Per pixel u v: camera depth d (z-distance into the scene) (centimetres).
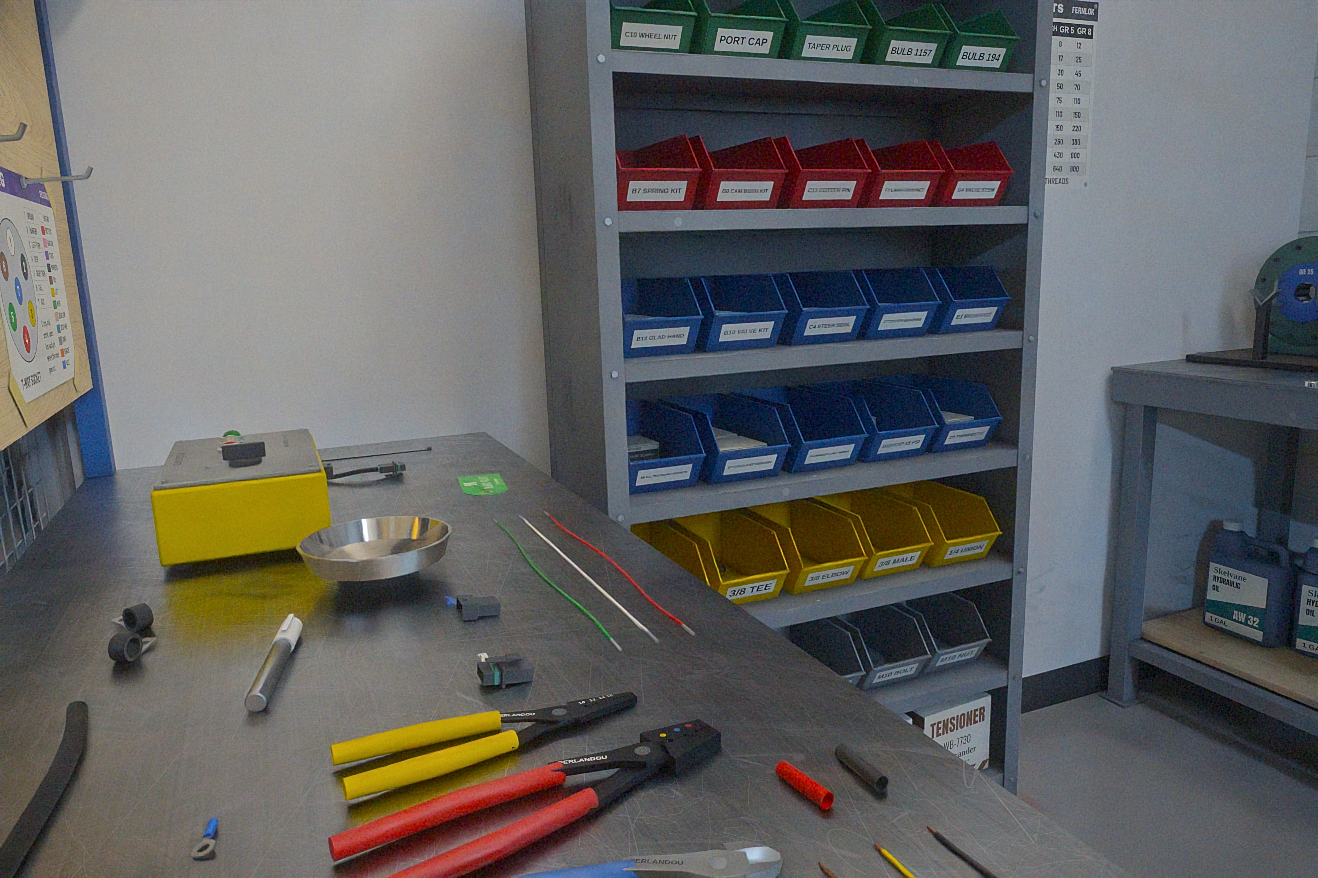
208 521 95.1
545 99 156.6
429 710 63.6
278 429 158.0
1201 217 237.7
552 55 150.7
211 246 149.4
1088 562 242.2
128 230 144.4
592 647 73.0
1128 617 239.1
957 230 196.0
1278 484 256.1
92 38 138.5
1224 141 236.5
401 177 159.1
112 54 139.8
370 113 155.5
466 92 161.0
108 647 72.8
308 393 158.9
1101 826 193.2
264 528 97.4
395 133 157.6
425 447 157.2
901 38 159.6
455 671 69.6
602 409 146.3
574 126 144.6
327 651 74.0
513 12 161.9
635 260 177.3
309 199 153.9
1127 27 217.6
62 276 126.7
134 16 140.1
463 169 163.0
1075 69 213.4
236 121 147.8
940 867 45.5
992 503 195.1
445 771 54.9
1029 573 234.4
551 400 172.3
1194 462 252.3
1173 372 216.3
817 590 175.7
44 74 131.0
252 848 49.0
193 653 74.6
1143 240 231.0
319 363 158.8
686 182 148.9
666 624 77.1
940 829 48.5
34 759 58.9
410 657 72.3
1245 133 239.0
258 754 58.5
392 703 64.8
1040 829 48.2
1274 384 194.1
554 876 43.8
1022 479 183.7
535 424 176.0
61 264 127.6
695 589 85.1
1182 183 233.1
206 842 49.1
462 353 168.3
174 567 95.9
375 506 119.0
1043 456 229.6
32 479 131.8
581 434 158.0
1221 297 245.7
